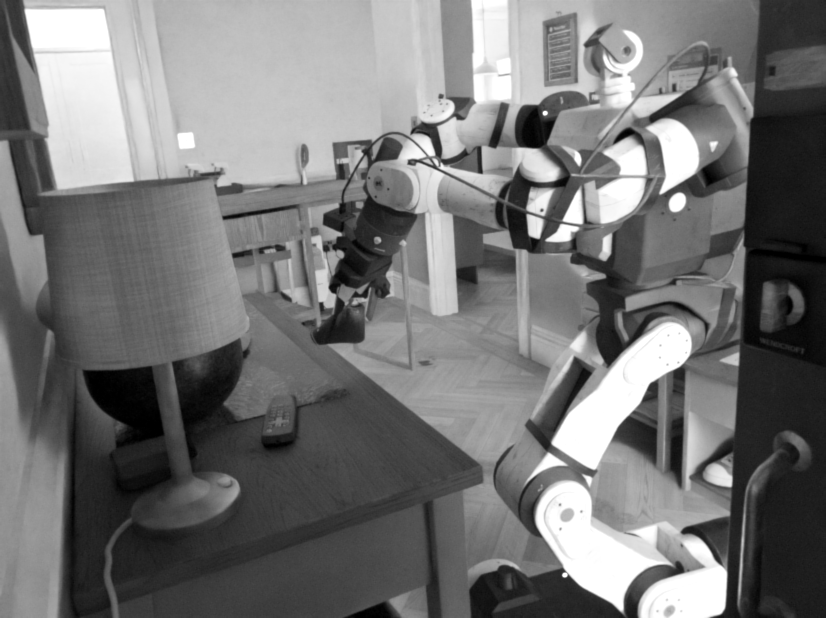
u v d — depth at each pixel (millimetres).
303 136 4549
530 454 1250
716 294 1218
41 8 3794
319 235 4589
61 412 760
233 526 792
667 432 2314
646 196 830
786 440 550
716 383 2030
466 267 5349
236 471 923
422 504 901
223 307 730
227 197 3057
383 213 1054
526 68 3164
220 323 725
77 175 6430
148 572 720
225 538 770
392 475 880
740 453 600
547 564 1919
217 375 1047
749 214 507
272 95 4405
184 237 688
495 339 3907
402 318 4478
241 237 2720
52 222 668
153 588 725
